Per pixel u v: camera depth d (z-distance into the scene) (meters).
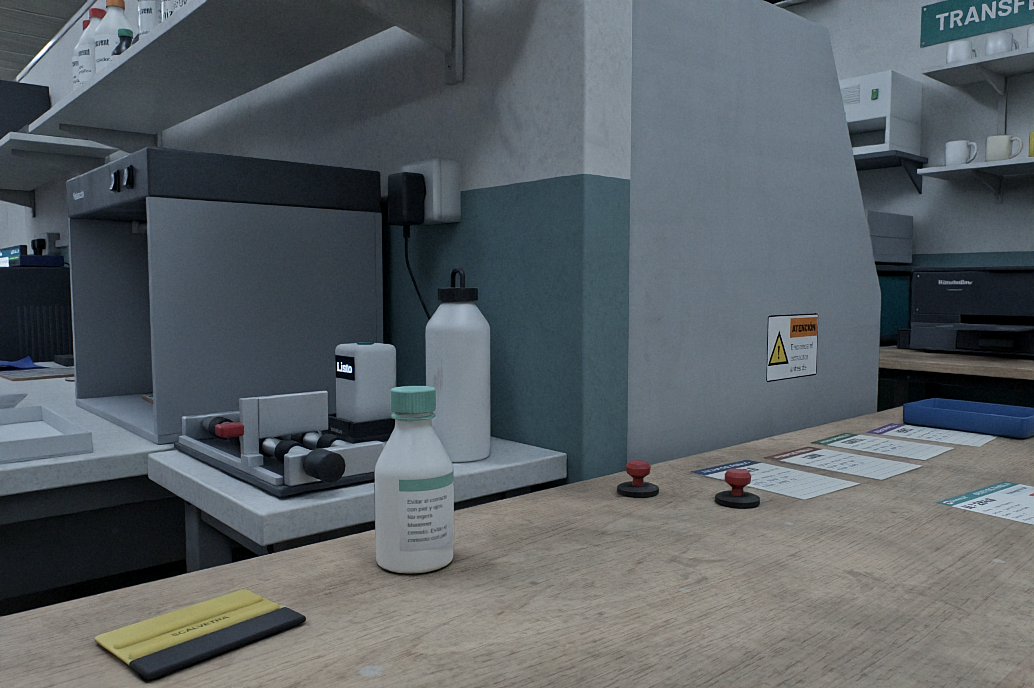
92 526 1.038
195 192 0.974
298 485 0.729
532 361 0.965
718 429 1.111
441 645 0.474
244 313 1.024
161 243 0.951
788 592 0.556
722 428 1.117
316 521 0.712
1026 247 2.911
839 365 1.334
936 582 0.574
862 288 1.373
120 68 1.343
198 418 0.938
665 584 0.570
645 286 0.988
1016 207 2.929
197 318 0.985
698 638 0.483
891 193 3.267
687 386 1.057
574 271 0.903
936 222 3.141
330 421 0.999
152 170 0.940
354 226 1.122
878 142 3.255
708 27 1.042
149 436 0.985
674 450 1.047
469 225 1.045
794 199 1.208
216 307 0.999
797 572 0.594
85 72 1.789
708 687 0.424
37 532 0.997
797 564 0.611
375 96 1.203
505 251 0.992
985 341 2.571
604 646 0.472
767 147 1.151
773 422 1.206
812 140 1.233
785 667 0.447
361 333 1.139
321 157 1.341
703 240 1.062
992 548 0.649
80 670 0.443
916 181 3.134
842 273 1.322
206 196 0.983
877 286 1.411
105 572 1.052
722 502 0.772
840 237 1.311
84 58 1.787
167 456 0.901
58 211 2.837
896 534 0.685
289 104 1.421
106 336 1.290
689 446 1.068
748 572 0.594
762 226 1.154
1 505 0.871
